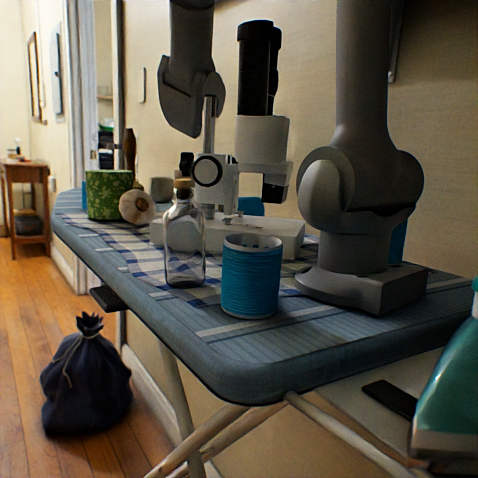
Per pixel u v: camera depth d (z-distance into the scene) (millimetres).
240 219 615
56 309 2613
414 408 260
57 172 3314
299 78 823
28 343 2172
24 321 2427
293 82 839
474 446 209
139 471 1366
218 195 580
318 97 782
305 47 804
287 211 879
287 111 860
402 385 291
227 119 1064
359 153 364
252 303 335
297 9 818
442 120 583
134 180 816
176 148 1344
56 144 3261
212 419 546
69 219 727
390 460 220
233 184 576
